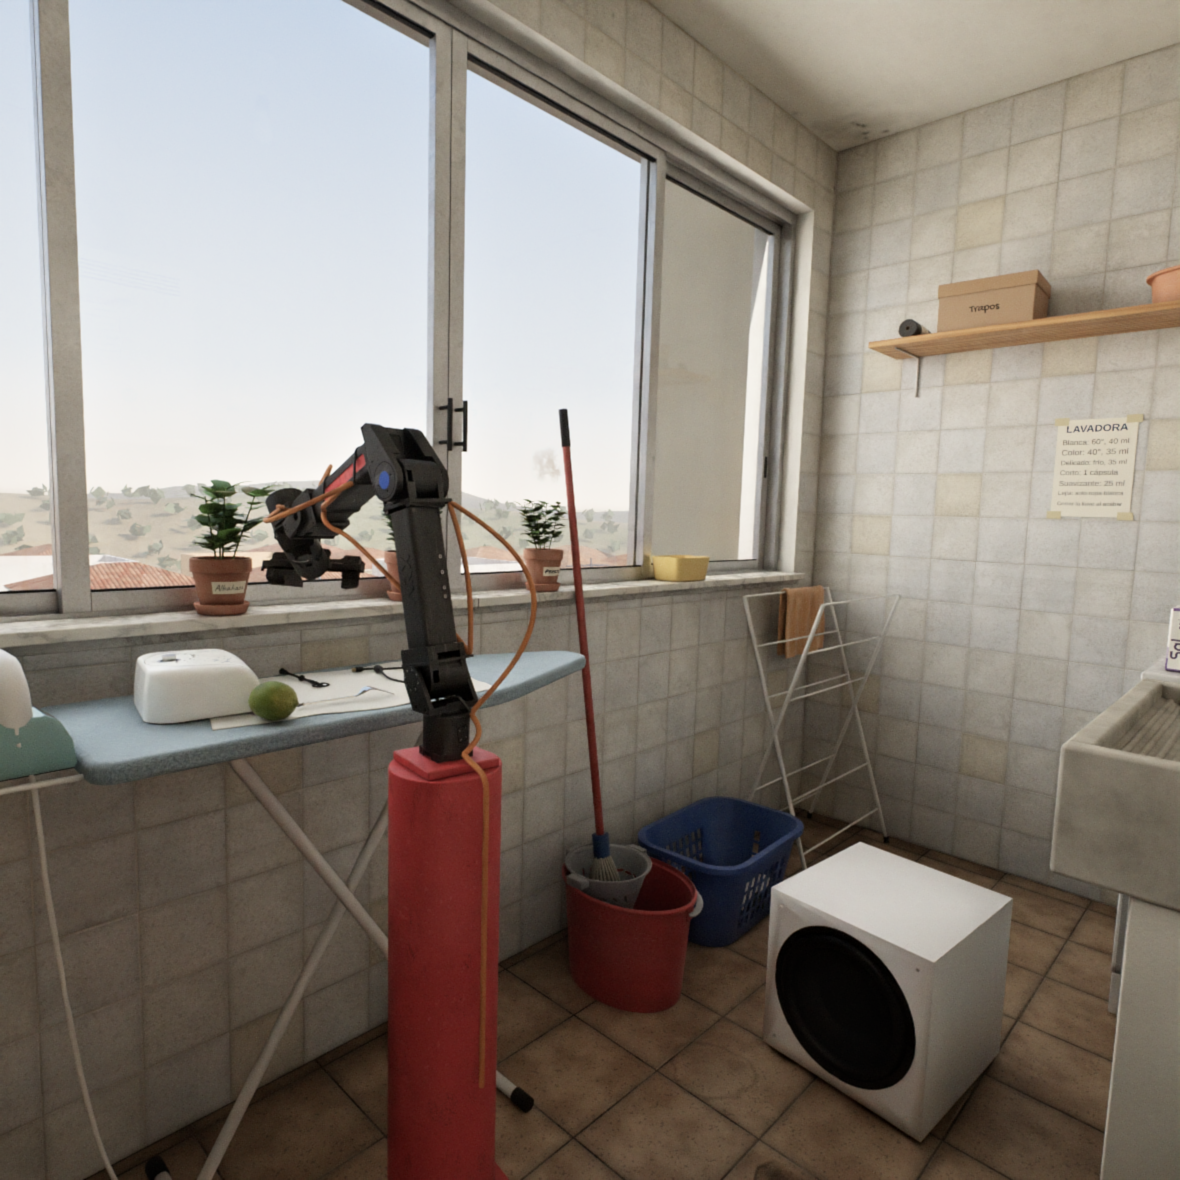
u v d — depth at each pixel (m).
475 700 1.021
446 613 1.013
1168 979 1.052
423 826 0.951
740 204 2.643
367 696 1.268
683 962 1.838
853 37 2.184
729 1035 1.736
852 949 1.513
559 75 1.948
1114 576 2.334
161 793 1.352
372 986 1.710
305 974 1.344
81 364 1.272
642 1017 1.789
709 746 2.608
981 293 2.346
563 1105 1.516
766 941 2.126
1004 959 1.647
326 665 1.558
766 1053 1.681
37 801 0.904
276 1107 1.489
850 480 2.898
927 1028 1.413
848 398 2.886
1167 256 2.205
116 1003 1.331
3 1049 1.217
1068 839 1.118
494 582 1.956
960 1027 1.513
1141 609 2.292
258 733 1.050
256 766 1.472
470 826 0.964
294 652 1.506
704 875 2.026
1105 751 1.085
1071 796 1.112
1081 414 2.371
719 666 2.607
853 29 2.148
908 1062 1.442
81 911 1.279
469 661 1.590
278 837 1.518
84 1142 1.314
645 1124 1.475
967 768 2.660
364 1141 1.416
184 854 1.390
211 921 1.437
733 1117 1.499
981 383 2.564
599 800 1.962
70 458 1.273
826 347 2.937
